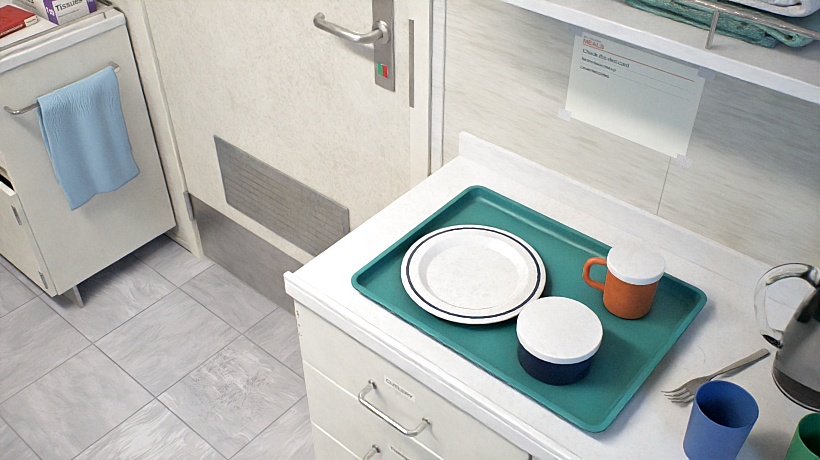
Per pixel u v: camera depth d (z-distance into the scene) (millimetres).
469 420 1110
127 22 2127
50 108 1981
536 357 1054
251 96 1905
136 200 2397
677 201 1245
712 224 1223
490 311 1161
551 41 1251
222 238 2405
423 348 1135
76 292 2367
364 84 1605
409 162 1635
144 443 2033
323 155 1829
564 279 1238
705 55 825
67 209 2221
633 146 1248
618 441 1012
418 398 1175
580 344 1048
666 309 1186
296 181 1953
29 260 2270
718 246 1223
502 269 1248
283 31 1695
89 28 2037
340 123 1724
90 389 2168
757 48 826
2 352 2273
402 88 1536
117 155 2195
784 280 1174
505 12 1282
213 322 2357
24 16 2033
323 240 2007
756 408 934
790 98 1046
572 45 1229
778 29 812
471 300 1195
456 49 1393
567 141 1331
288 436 2046
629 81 1192
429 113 1509
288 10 1648
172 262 2563
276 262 2249
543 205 1386
